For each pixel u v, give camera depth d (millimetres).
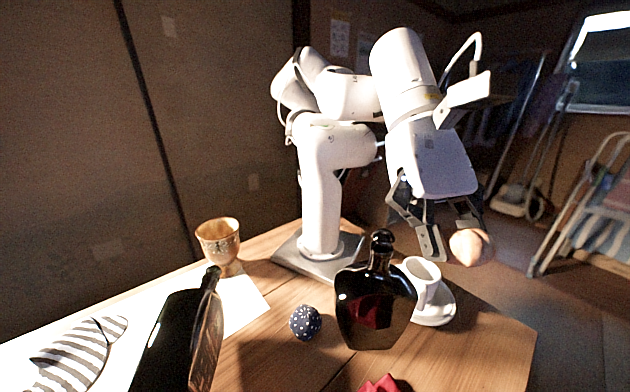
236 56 1145
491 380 329
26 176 841
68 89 836
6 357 344
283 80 572
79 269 1043
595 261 1526
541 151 2170
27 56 753
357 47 1651
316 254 533
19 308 952
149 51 923
